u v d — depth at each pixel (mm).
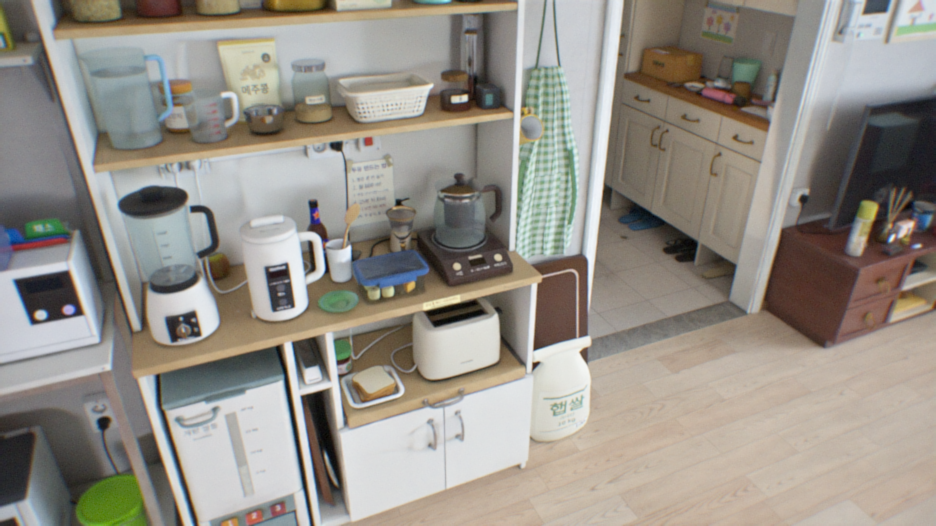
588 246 2541
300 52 1760
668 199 3695
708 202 3403
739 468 2335
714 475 2306
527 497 2217
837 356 2912
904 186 2927
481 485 2261
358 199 2027
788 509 2178
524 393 2123
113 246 1538
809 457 2382
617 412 2586
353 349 2170
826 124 2824
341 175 1969
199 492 1788
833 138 2886
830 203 3091
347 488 1985
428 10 1599
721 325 3119
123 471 2153
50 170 1665
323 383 1792
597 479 2287
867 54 2732
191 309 1575
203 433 1707
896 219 3102
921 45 2848
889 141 2732
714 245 3425
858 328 2925
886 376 2791
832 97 2762
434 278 1898
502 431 2163
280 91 1784
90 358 1513
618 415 2571
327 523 2042
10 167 1625
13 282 1415
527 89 2120
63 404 1962
